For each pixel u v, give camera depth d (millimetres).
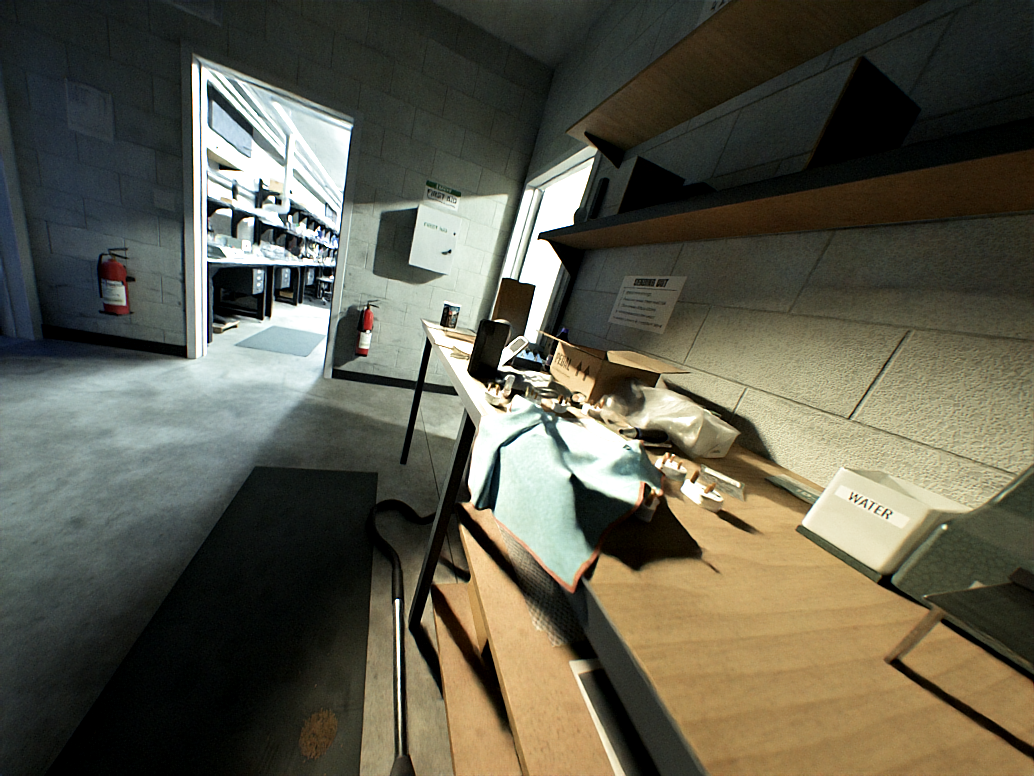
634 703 206
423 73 2166
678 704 193
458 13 2091
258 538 1132
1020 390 478
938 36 610
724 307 912
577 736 437
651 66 953
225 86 3689
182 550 1029
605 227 1078
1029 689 275
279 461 1556
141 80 1848
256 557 1064
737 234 862
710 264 972
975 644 313
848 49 737
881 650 275
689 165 1101
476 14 2062
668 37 1295
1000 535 313
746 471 632
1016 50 527
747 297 858
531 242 2645
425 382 2985
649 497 370
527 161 2530
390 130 2233
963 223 549
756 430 790
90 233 2027
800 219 687
